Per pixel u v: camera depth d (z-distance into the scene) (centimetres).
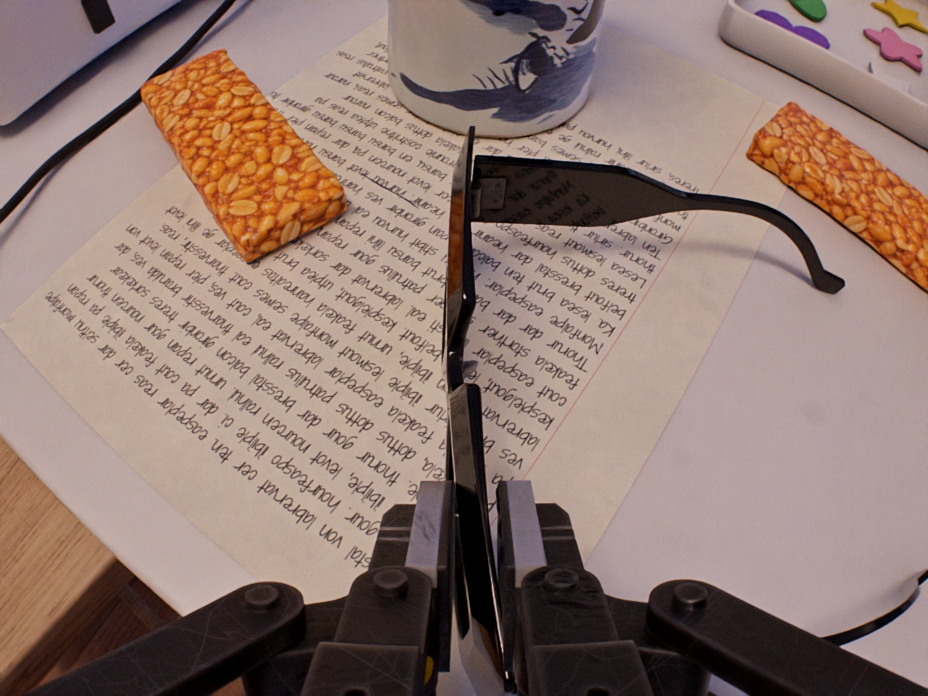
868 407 20.7
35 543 43.2
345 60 29.0
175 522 17.6
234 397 19.8
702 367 21.3
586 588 9.4
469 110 25.1
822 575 17.6
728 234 24.4
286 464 18.7
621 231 24.1
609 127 27.3
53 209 23.7
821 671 7.0
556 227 24.0
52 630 40.4
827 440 20.0
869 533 18.3
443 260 23.0
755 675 7.2
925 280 23.3
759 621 8.2
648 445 19.6
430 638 9.4
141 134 26.1
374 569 10.0
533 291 22.4
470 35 22.3
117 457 18.5
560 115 26.3
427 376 20.5
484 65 23.3
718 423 20.2
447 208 24.3
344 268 22.6
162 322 21.1
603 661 7.0
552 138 26.7
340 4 32.0
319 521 17.9
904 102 27.7
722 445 19.8
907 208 24.2
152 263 22.3
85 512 17.5
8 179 24.6
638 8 33.3
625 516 18.5
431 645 9.5
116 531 17.3
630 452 19.5
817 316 22.7
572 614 8.7
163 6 29.8
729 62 31.1
